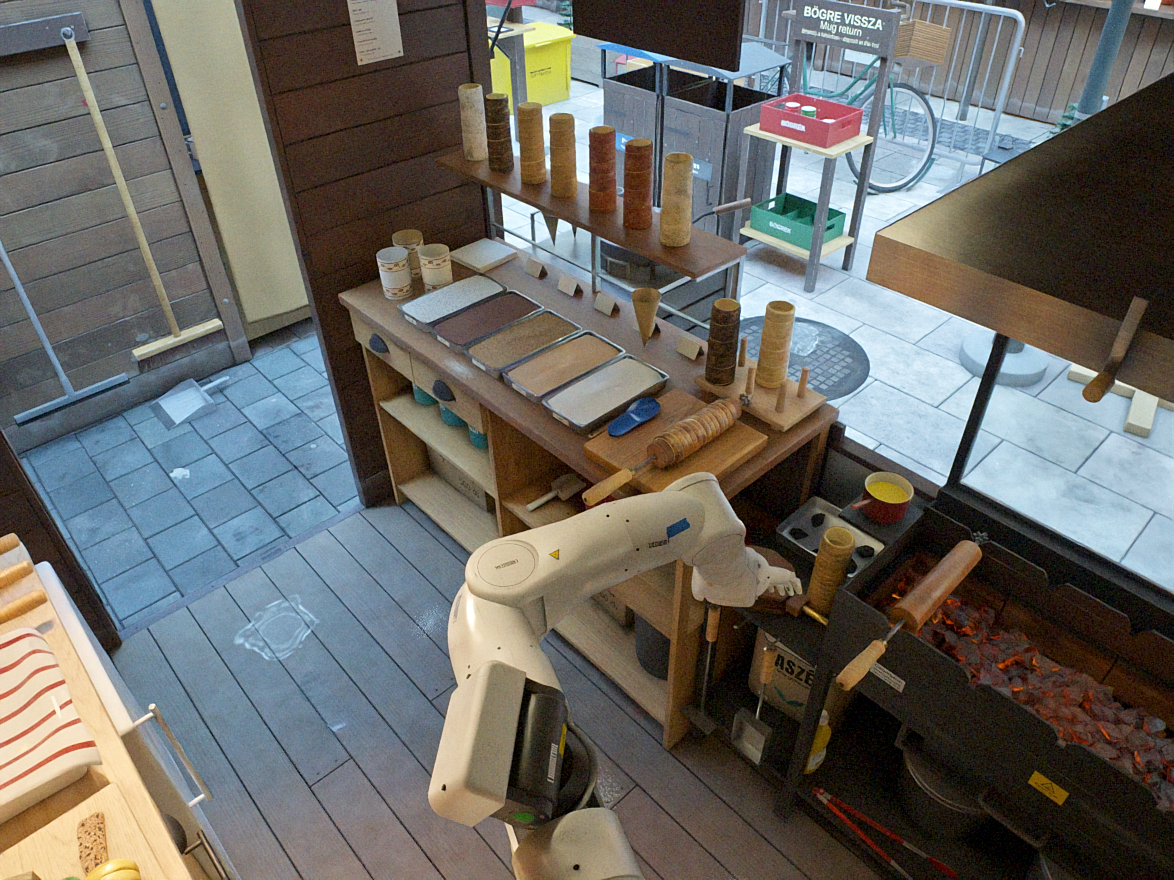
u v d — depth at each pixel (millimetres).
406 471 2993
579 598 931
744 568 1182
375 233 2526
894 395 3560
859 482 2014
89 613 2431
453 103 2504
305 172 2279
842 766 2031
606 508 954
